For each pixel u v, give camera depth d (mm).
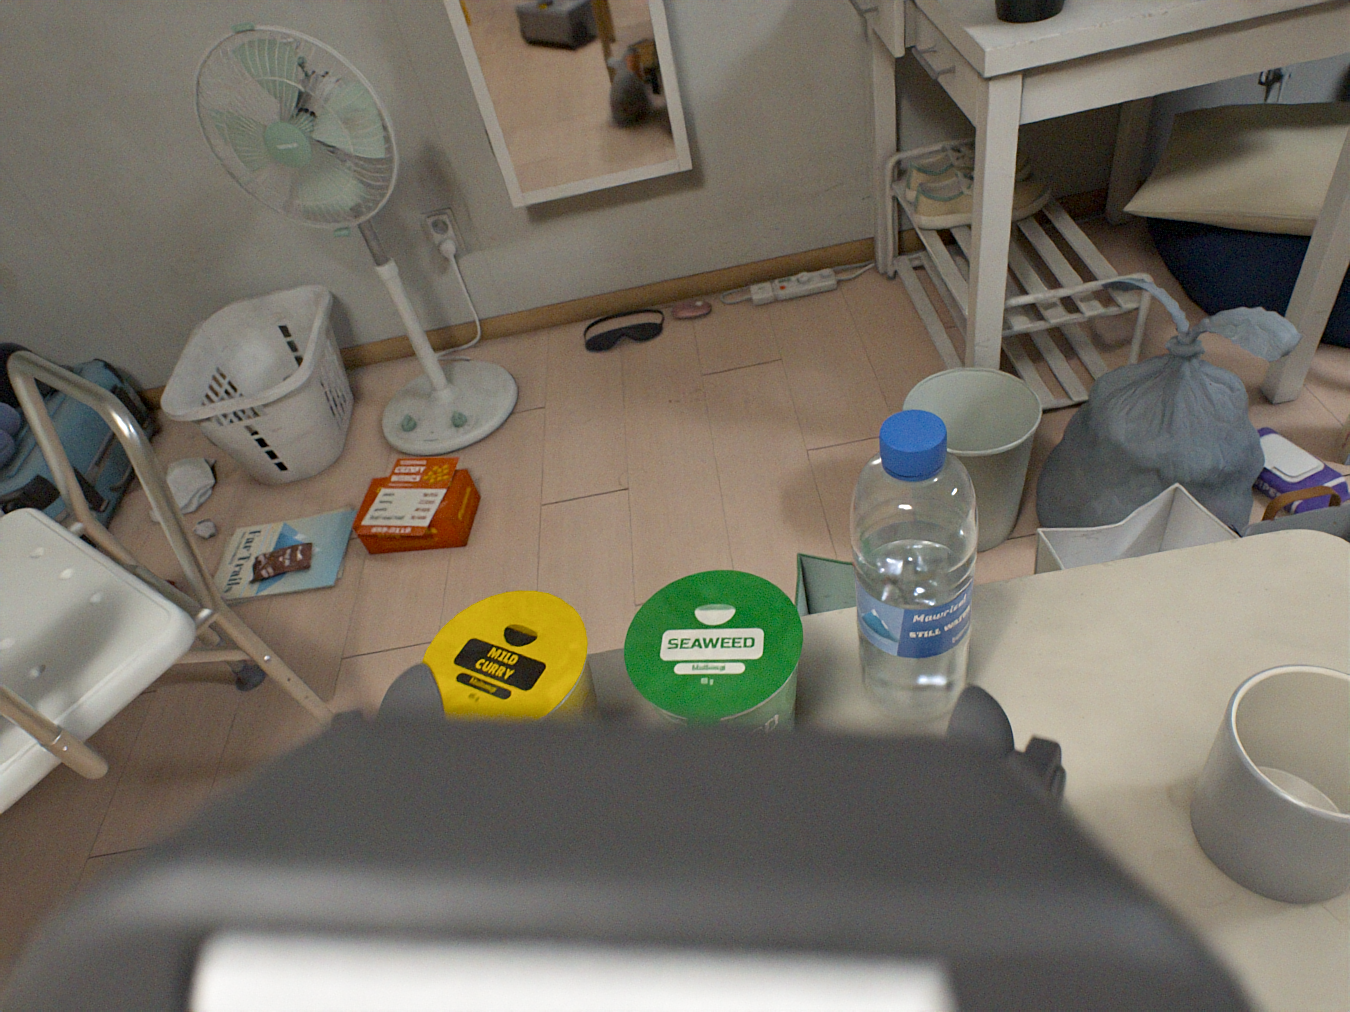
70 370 2098
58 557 1192
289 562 1823
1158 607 572
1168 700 528
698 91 1935
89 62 1810
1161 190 1659
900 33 1498
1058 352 1780
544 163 1896
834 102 1973
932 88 1967
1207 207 1623
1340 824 377
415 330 1951
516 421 2053
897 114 2001
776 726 56
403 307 1908
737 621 496
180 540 1086
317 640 1690
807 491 1719
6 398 2041
